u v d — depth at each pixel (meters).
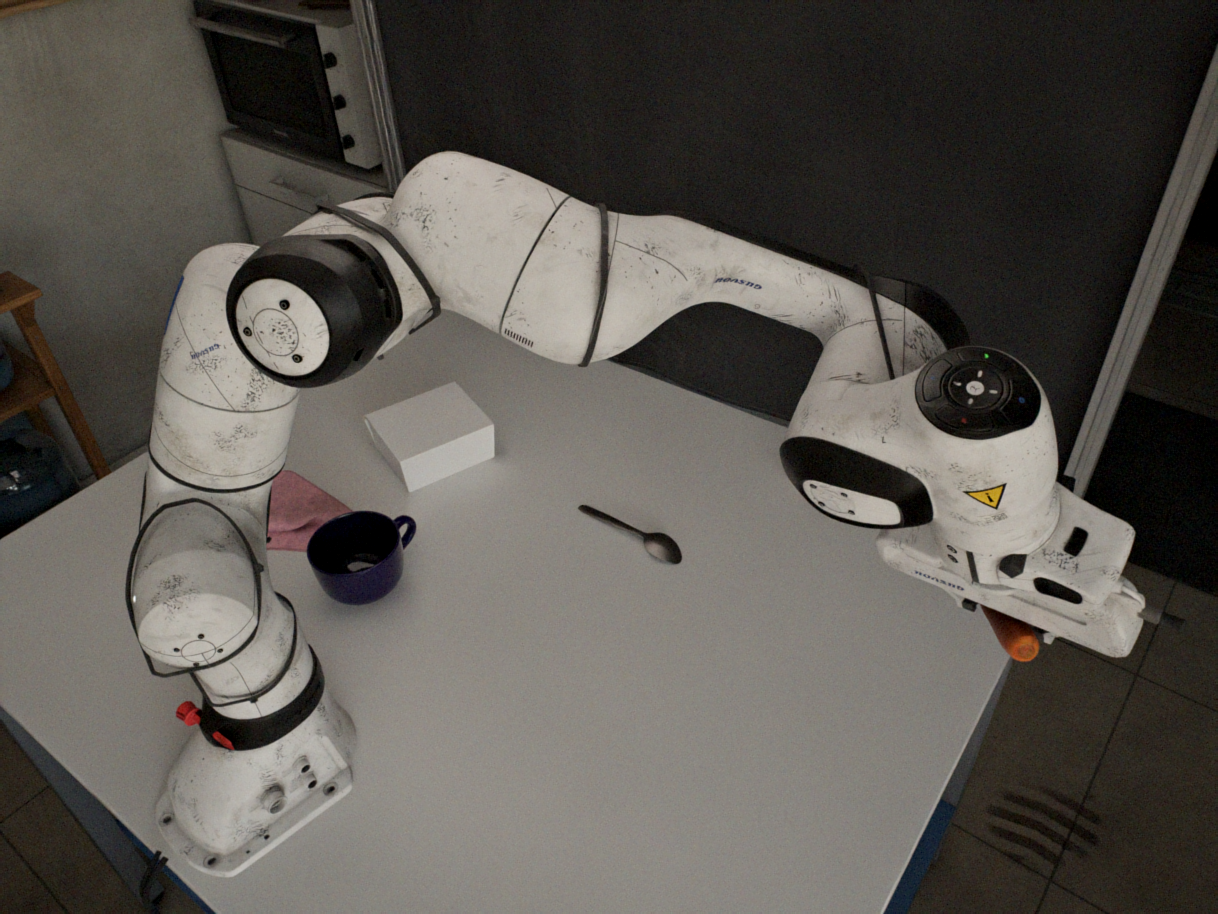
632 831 0.994
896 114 1.144
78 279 2.542
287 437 0.802
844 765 1.043
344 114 2.346
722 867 0.960
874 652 1.161
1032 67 1.023
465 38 1.488
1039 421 0.560
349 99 2.302
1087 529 0.644
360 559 1.301
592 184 1.485
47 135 2.349
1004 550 0.635
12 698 1.160
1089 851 1.856
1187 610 2.309
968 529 0.631
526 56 1.433
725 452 1.469
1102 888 1.799
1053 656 2.220
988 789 1.966
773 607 1.223
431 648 1.194
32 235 2.408
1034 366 1.213
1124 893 1.790
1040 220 1.106
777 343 1.445
